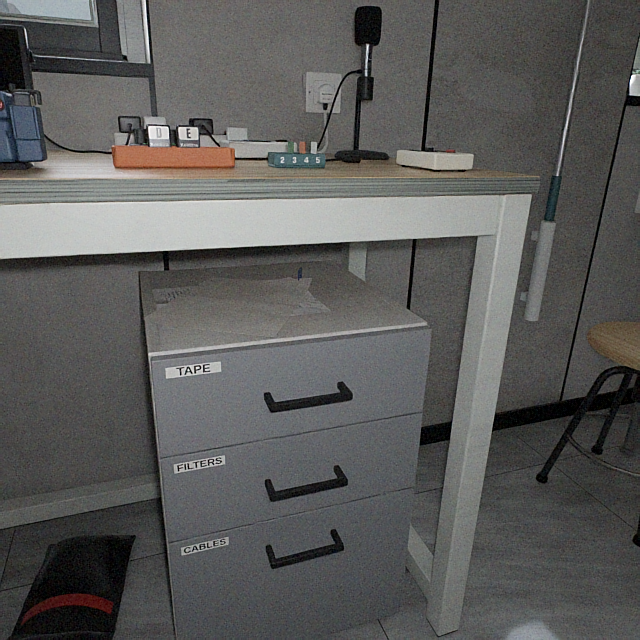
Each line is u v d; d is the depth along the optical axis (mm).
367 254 1364
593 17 1354
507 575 1178
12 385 1168
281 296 943
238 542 840
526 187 723
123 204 564
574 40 1358
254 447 787
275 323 817
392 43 1198
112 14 1174
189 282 1018
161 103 1077
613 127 1498
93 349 1203
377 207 669
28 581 1127
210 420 745
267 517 843
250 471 800
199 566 829
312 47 1141
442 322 1527
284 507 848
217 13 1056
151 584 1129
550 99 1394
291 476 831
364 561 957
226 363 723
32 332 1144
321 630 982
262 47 1107
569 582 1165
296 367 764
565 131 1382
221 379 729
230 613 887
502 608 1096
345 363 792
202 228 601
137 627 1032
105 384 1241
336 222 656
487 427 869
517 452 1635
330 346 772
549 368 1751
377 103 1235
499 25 1273
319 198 638
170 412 719
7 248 540
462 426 874
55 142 951
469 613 1083
